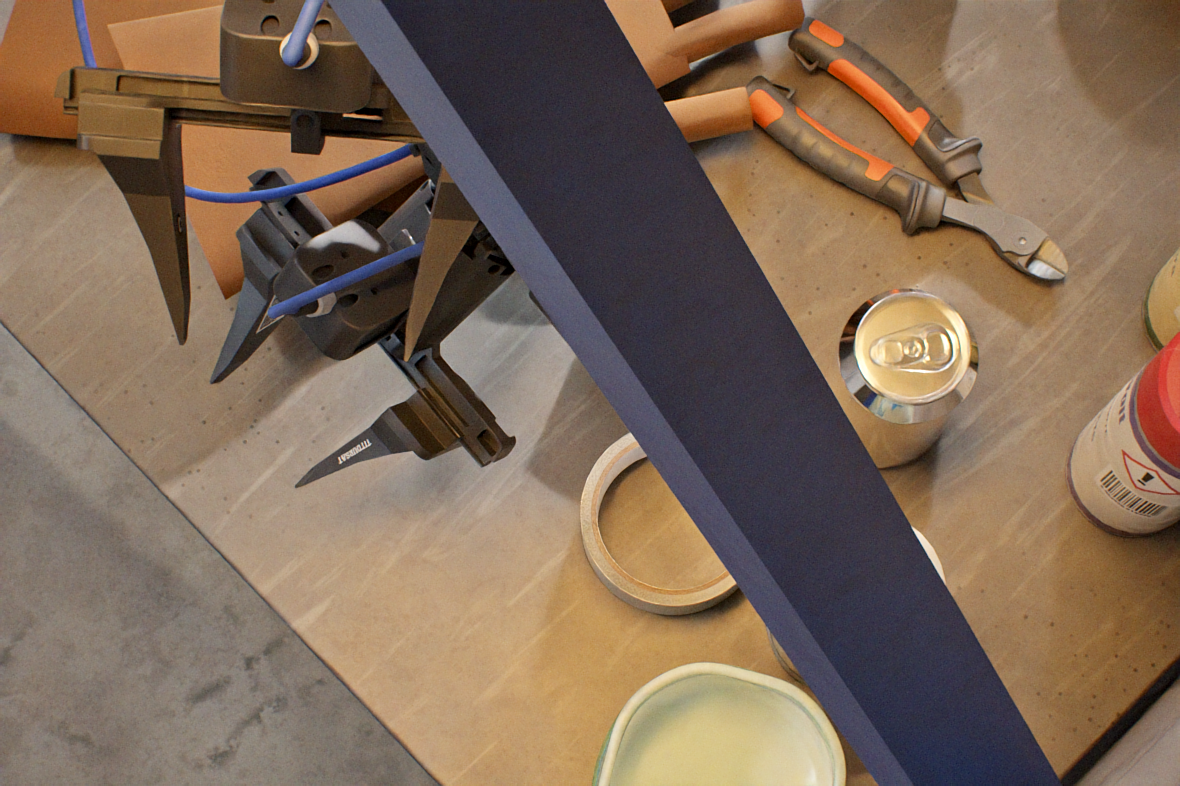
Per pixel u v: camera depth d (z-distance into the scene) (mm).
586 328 392
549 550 1130
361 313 919
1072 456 1120
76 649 2020
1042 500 1134
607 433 1144
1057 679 1113
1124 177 1175
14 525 2047
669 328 389
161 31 1129
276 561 1129
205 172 1103
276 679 2013
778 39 1194
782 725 1088
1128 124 1181
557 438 1143
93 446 2064
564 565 1128
